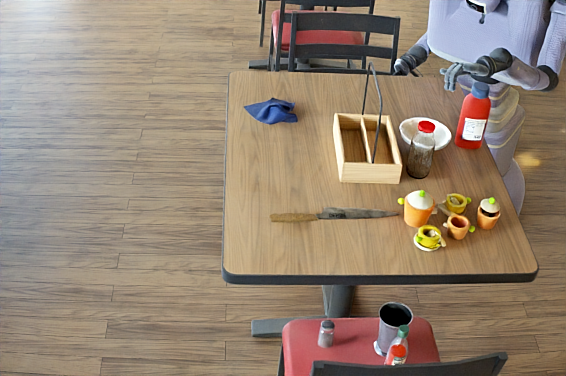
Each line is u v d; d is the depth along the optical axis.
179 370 2.279
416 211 1.709
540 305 2.578
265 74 2.290
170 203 2.922
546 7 2.239
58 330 2.368
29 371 2.221
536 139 3.452
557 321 2.516
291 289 2.591
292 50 2.549
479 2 2.259
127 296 2.515
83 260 2.638
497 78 2.450
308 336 1.848
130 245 2.718
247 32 4.141
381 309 1.760
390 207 1.810
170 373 2.267
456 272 1.640
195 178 3.058
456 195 1.802
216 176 3.076
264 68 3.790
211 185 3.027
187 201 2.938
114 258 2.658
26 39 3.983
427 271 1.638
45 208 2.851
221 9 4.373
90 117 3.377
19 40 3.972
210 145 3.248
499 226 1.775
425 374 1.343
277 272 1.612
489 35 2.359
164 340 2.372
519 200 2.841
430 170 1.941
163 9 4.341
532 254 1.699
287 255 1.656
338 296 2.284
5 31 4.061
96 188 2.969
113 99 3.510
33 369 2.229
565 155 3.361
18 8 4.315
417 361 1.796
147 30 4.109
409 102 2.210
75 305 2.463
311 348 1.816
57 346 2.314
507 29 2.316
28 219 2.793
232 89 2.208
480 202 1.846
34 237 2.715
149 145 3.224
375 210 1.793
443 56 2.540
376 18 2.515
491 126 2.623
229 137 2.008
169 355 2.324
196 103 3.515
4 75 3.658
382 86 2.275
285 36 3.151
